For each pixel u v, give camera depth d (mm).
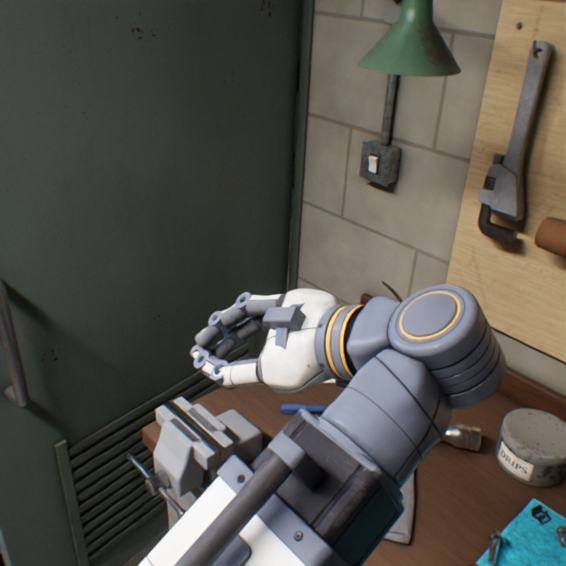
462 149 1153
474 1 1046
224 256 1435
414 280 1343
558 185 1016
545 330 1118
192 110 1200
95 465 1339
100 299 1190
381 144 1263
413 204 1280
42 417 1184
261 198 1465
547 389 1164
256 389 1216
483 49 1061
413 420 359
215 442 909
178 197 1254
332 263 1527
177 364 1443
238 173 1369
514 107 1031
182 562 301
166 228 1259
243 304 544
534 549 908
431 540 919
